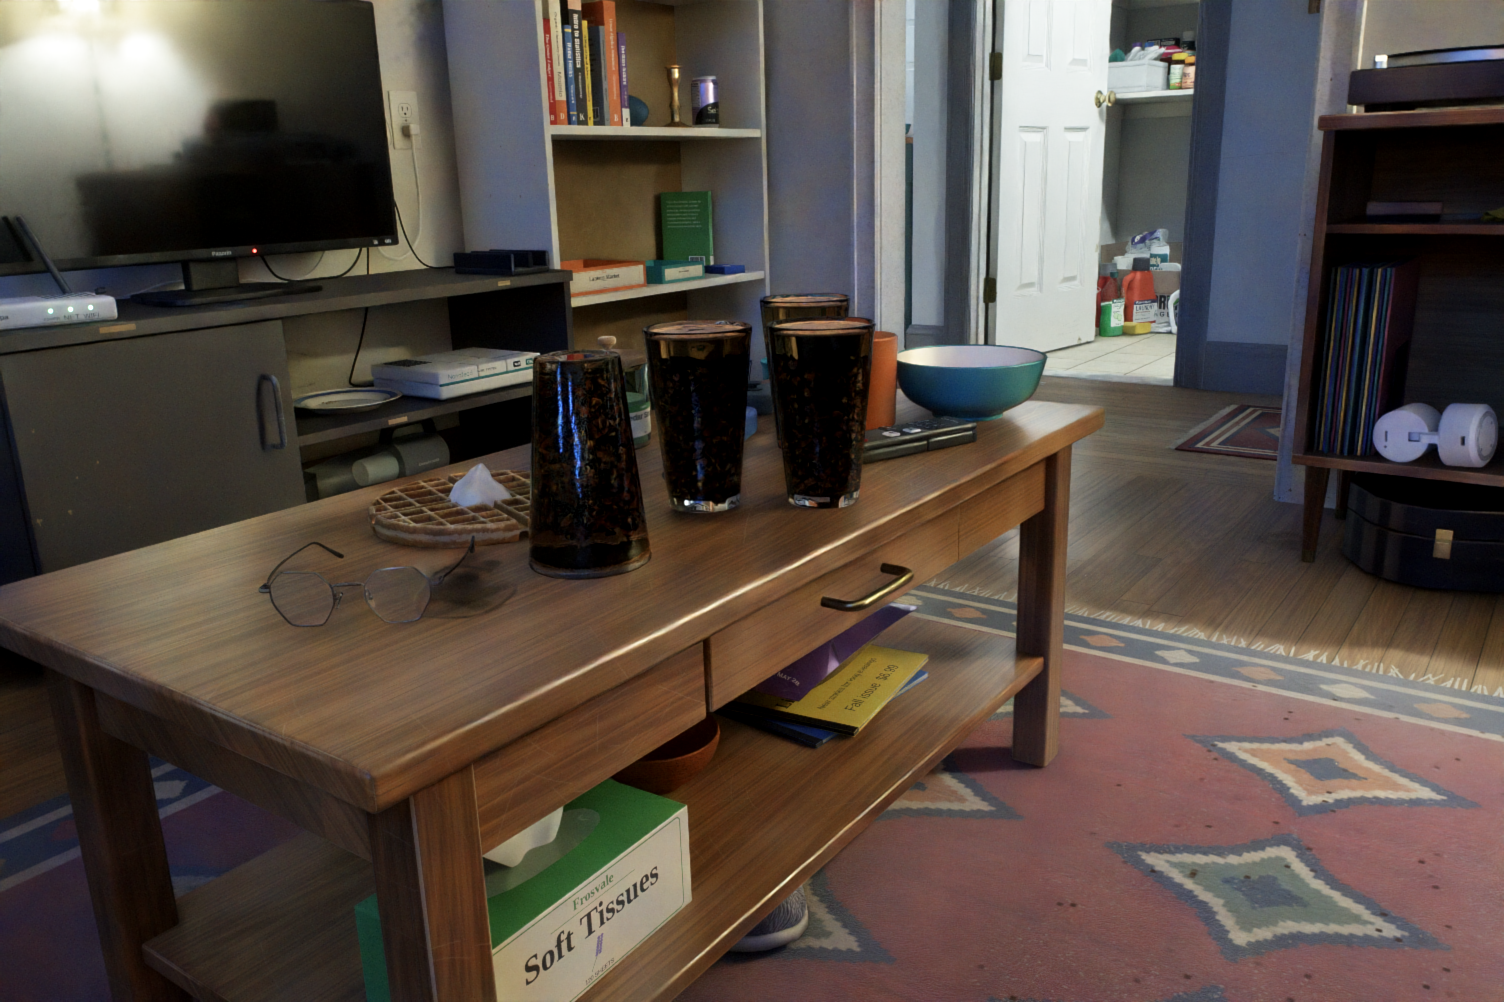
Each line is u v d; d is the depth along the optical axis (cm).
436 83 249.0
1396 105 194.8
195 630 73.9
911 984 103.6
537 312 240.3
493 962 73.9
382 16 236.2
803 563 84.5
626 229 297.8
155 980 90.3
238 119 194.1
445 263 257.3
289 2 198.6
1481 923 109.6
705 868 96.6
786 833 101.4
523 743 68.6
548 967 78.5
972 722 121.5
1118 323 485.2
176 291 196.2
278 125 200.0
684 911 91.0
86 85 174.4
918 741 116.9
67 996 105.1
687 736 113.4
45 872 124.4
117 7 176.5
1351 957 105.4
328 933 89.6
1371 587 196.7
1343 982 102.3
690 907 91.5
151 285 206.0
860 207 288.1
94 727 83.8
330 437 196.6
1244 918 111.3
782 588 82.6
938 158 404.3
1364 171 213.3
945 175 404.2
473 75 243.4
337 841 68.4
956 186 401.4
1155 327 492.6
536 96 234.8
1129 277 496.8
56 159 172.4
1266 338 356.7
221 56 190.4
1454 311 218.9
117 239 181.0
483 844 67.1
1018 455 114.2
